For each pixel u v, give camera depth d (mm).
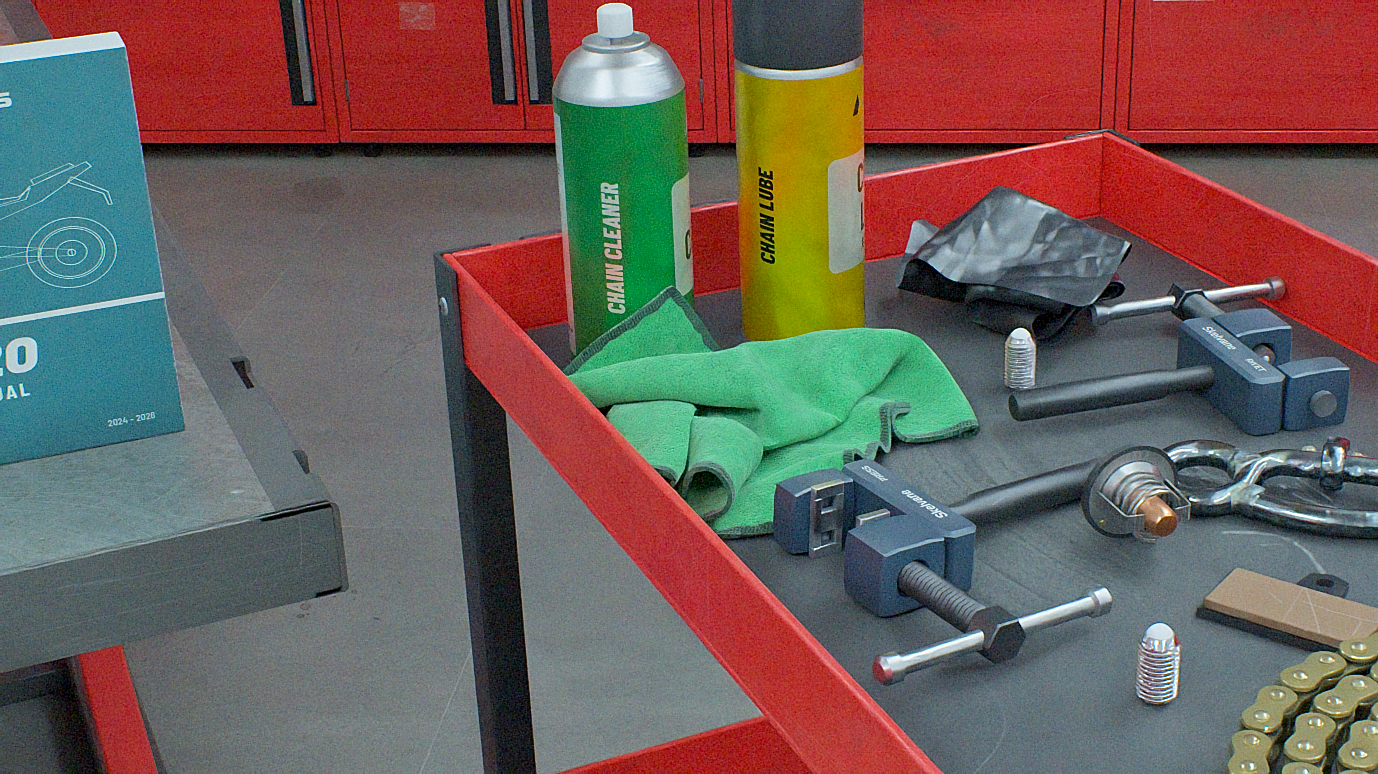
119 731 1985
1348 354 1051
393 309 3439
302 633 2511
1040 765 742
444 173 4067
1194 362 1013
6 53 1305
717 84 3994
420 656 2453
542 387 970
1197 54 3854
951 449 972
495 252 1101
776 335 1075
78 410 1391
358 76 4078
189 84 4126
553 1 3966
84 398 1389
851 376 997
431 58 4044
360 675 2420
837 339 1004
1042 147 1216
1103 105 3917
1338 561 864
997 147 4076
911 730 765
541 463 2901
